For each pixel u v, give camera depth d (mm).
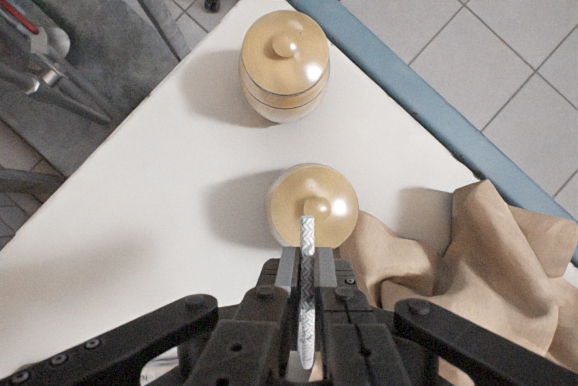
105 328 276
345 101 287
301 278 132
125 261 278
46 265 276
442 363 217
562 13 1068
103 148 280
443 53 1052
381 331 70
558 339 252
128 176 280
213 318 89
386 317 92
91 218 278
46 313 275
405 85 289
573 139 1059
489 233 227
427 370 83
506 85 1056
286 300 93
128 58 845
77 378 65
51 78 392
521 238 218
